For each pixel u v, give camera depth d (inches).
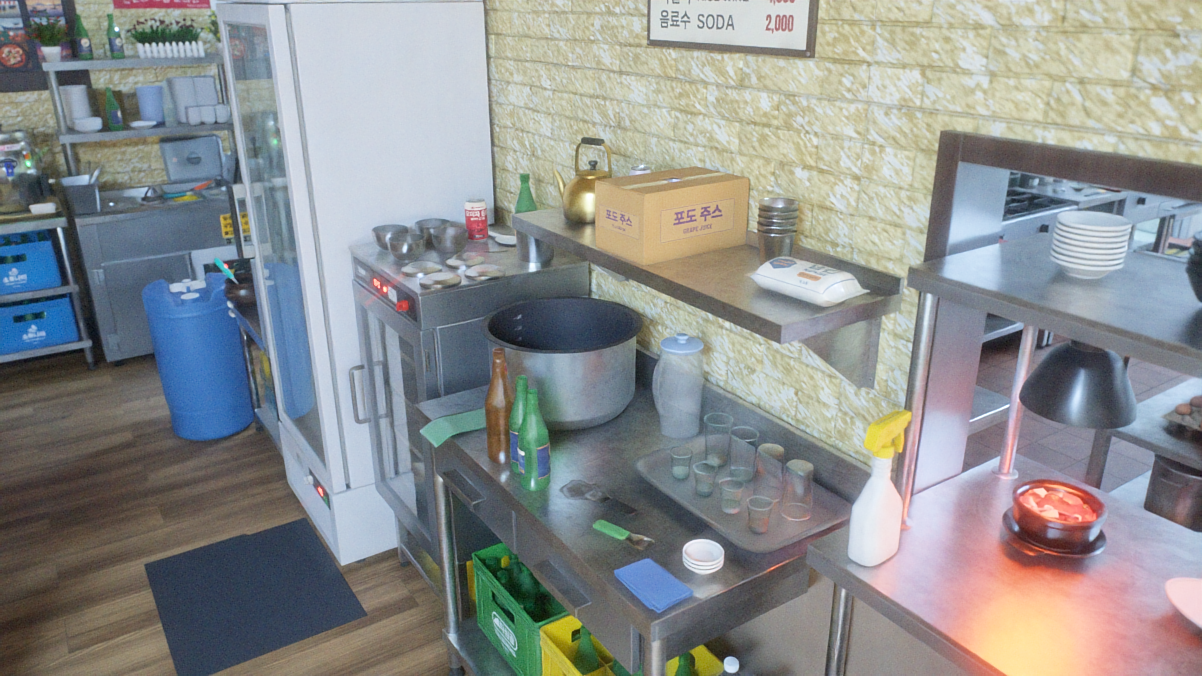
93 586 114.29
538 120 101.13
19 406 164.07
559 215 85.04
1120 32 47.80
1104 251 51.01
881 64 61.04
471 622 98.06
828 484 70.77
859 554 56.77
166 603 110.96
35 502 133.17
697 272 67.72
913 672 69.98
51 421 158.29
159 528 126.60
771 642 84.72
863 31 61.38
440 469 86.16
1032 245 59.30
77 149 188.10
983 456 145.30
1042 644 50.13
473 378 92.33
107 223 171.68
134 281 176.04
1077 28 49.63
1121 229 50.68
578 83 92.64
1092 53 48.95
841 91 64.04
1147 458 144.50
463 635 96.09
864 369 67.01
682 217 70.23
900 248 62.70
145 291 144.04
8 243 168.89
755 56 70.73
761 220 65.92
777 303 60.96
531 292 93.12
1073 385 53.04
